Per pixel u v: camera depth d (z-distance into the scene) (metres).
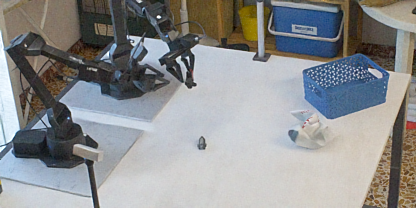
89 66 2.783
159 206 2.736
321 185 2.782
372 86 3.116
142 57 2.799
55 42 5.312
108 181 2.865
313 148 2.948
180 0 5.575
